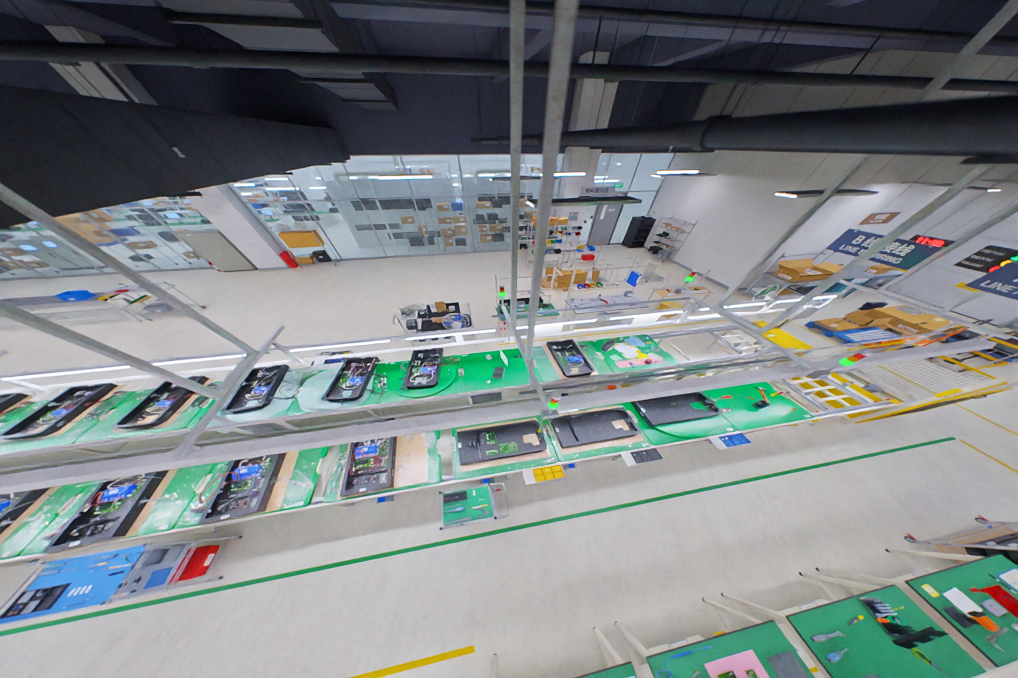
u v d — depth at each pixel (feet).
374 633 7.082
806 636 5.494
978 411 12.875
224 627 7.175
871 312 18.046
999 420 12.458
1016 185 17.358
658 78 4.574
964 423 12.328
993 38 8.508
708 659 5.252
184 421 9.769
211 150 8.280
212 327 6.453
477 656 6.762
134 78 16.510
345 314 20.266
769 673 5.112
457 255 30.837
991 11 9.338
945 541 8.259
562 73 2.531
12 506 7.220
